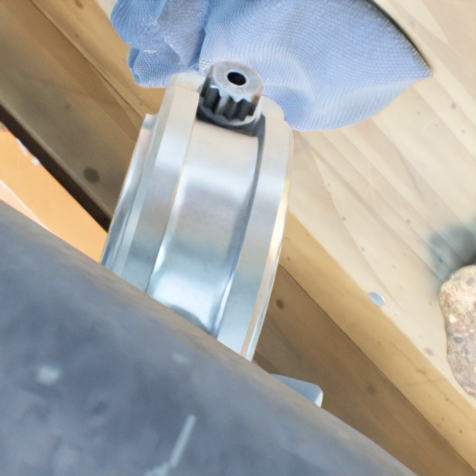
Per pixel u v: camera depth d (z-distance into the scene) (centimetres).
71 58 72.8
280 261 75.8
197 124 14.9
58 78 71.9
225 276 13.6
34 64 71.3
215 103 16.0
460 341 62.8
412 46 56.6
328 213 69.8
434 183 62.9
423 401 76.8
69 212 58.8
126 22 60.7
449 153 60.8
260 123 15.6
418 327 71.9
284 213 13.9
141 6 60.9
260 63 58.4
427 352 73.0
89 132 71.8
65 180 70.9
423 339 72.4
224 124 16.1
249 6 56.4
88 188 70.5
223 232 13.7
